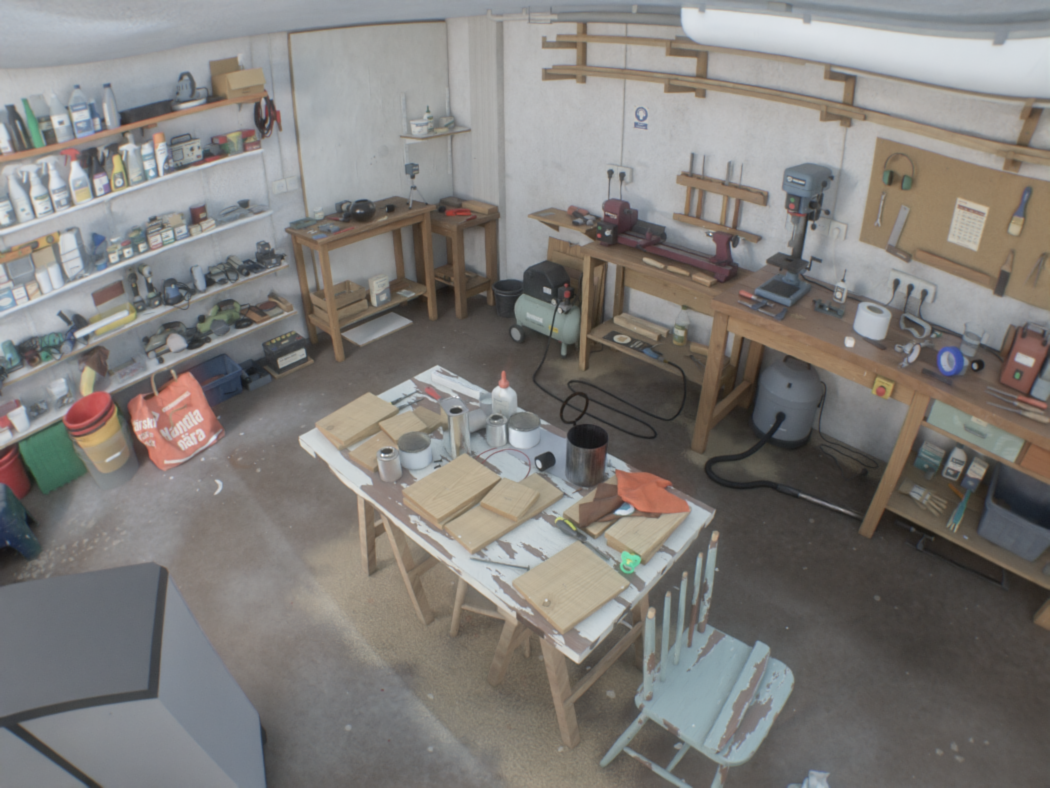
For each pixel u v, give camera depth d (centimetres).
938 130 190.6
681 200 323.3
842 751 164.9
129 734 105.9
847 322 242.8
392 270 441.1
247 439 316.1
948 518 227.6
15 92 217.8
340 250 400.7
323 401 347.3
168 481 284.7
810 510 266.4
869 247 257.4
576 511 164.7
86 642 106.6
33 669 99.3
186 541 250.2
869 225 251.2
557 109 354.1
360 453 186.1
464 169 435.5
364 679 198.0
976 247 215.8
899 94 213.8
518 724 184.6
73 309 280.3
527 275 374.0
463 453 185.9
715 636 163.2
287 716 182.6
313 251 386.5
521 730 182.6
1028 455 179.7
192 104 266.6
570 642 131.3
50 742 99.6
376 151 388.6
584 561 149.5
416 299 465.4
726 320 261.9
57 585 118.8
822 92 239.7
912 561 233.6
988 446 191.4
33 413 265.6
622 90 316.8
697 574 146.9
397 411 203.7
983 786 148.9
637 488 170.9
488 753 175.3
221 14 145.5
